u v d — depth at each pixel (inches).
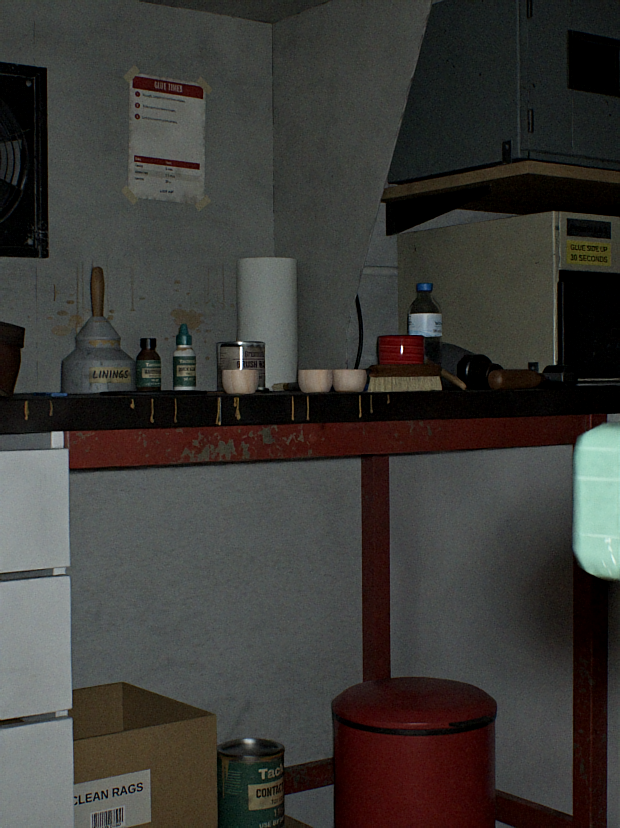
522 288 91.55
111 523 91.42
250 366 85.09
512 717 92.31
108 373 79.65
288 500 99.78
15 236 84.07
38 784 61.59
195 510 95.21
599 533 9.61
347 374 74.06
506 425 78.70
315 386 73.06
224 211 92.88
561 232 89.43
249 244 94.10
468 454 95.50
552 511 88.84
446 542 97.63
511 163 92.03
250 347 85.07
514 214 112.59
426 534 99.45
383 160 84.97
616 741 84.59
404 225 102.78
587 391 79.78
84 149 86.72
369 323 103.91
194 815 77.56
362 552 101.34
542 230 89.87
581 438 9.84
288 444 69.83
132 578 92.40
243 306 90.02
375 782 82.46
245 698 97.84
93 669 90.78
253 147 94.17
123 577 92.00
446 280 97.93
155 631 93.48
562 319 88.79
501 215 111.74
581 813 83.42
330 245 89.79
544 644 89.67
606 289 91.09
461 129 96.24
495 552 93.41
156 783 75.99
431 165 99.02
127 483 92.08
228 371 70.25
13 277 84.05
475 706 83.59
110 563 91.41
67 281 86.18
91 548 90.58
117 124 88.06
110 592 91.44
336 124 88.96
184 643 94.84
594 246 91.23
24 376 84.58
